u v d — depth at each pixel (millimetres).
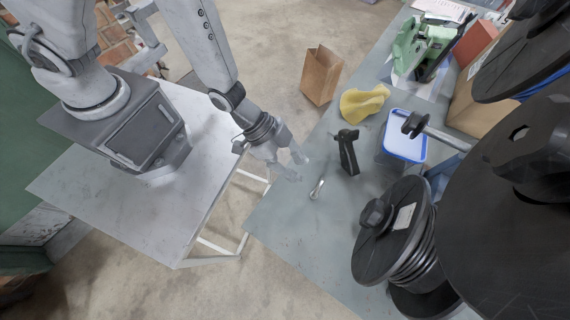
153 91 455
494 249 148
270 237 508
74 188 548
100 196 539
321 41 2345
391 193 423
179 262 477
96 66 357
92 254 1231
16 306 1098
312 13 2645
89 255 1228
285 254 490
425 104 740
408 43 803
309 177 590
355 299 448
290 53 2225
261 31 2422
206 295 1142
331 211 543
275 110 1820
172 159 547
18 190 992
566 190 115
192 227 505
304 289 1165
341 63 1521
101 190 547
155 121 490
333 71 1552
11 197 983
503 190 169
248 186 1464
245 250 1259
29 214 1084
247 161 1563
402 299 342
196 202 536
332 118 699
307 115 1799
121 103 408
